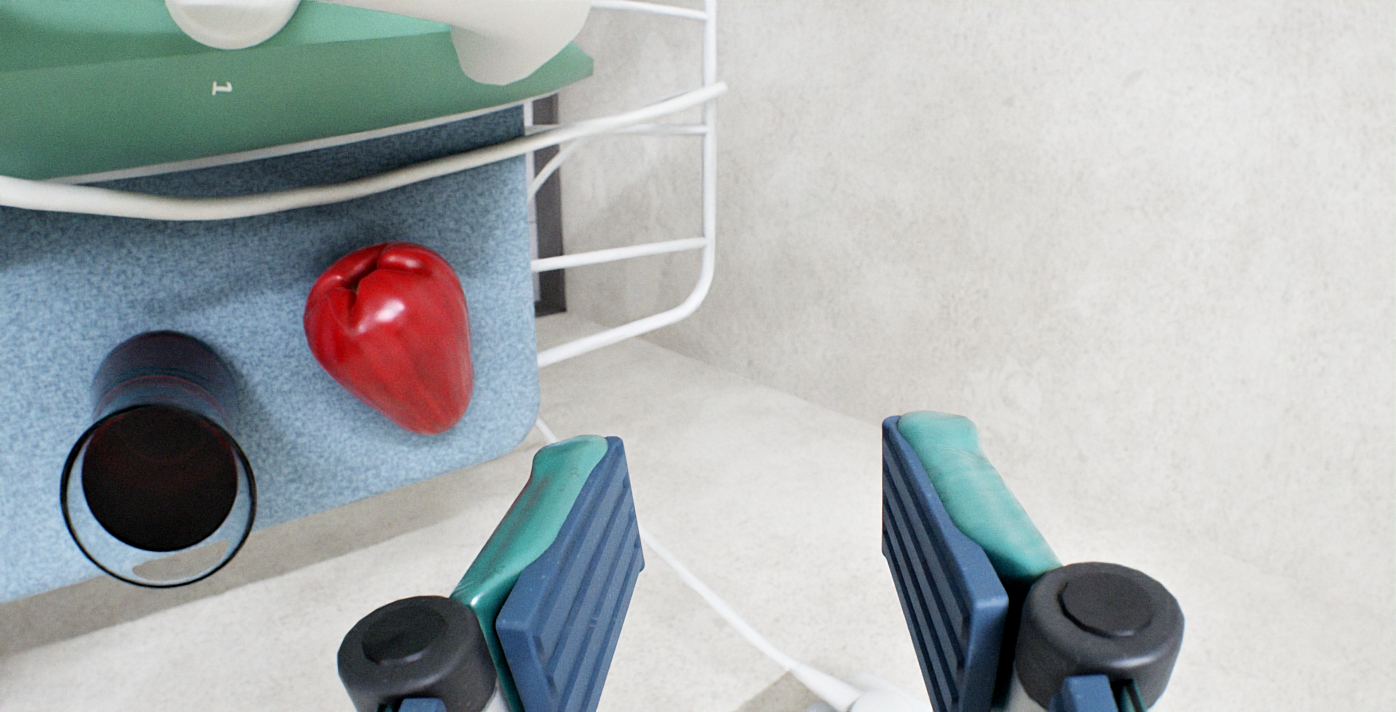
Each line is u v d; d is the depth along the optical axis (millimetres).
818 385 812
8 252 158
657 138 946
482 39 161
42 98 114
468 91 213
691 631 437
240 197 184
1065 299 555
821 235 760
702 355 971
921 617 74
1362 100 325
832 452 697
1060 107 518
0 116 108
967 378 652
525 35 147
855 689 298
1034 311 582
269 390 234
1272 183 395
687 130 364
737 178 843
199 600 425
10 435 168
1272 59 371
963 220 619
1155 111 455
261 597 440
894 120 652
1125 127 478
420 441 284
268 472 240
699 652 417
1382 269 340
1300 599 396
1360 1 305
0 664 311
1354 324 364
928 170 636
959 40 574
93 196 133
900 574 89
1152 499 519
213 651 376
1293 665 334
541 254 1260
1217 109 415
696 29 837
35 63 108
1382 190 329
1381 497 357
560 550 72
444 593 467
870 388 752
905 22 612
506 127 275
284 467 244
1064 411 576
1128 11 448
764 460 682
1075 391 564
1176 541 498
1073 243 539
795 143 758
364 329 203
